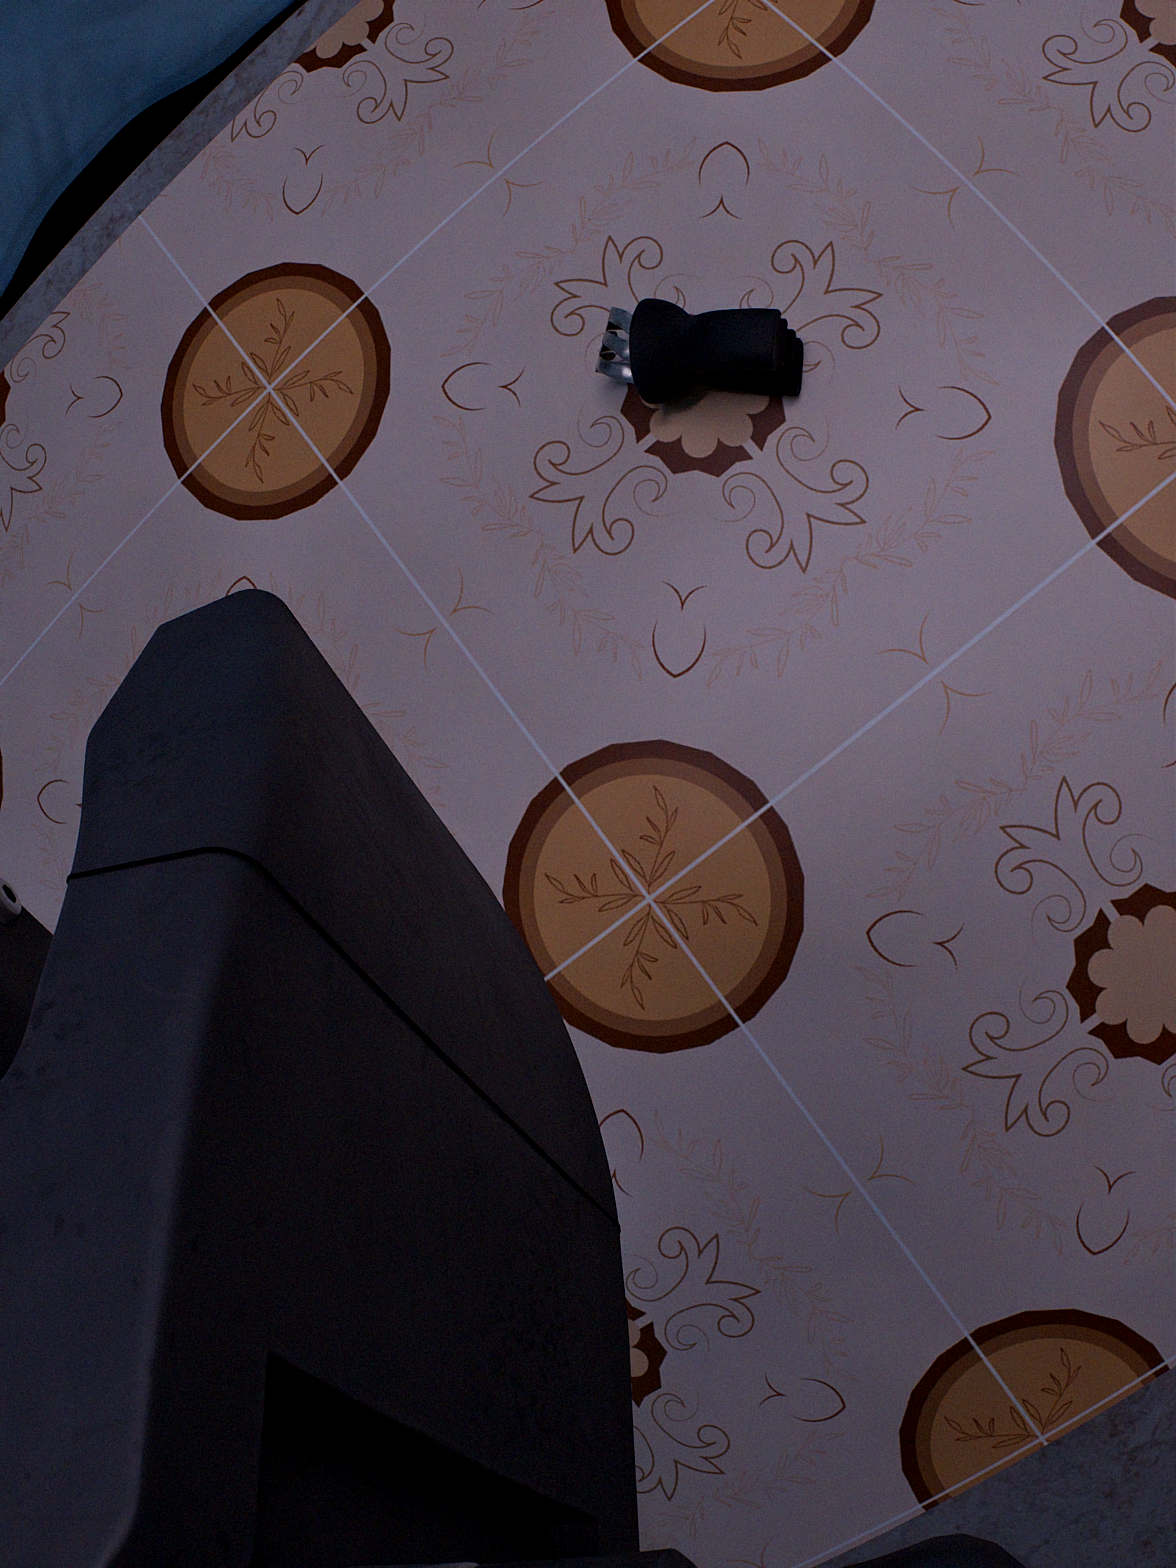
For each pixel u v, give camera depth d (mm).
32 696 516
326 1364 84
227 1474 70
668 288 418
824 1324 422
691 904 429
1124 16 355
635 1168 441
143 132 668
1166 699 374
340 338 460
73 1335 70
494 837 451
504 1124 126
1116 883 383
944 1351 408
